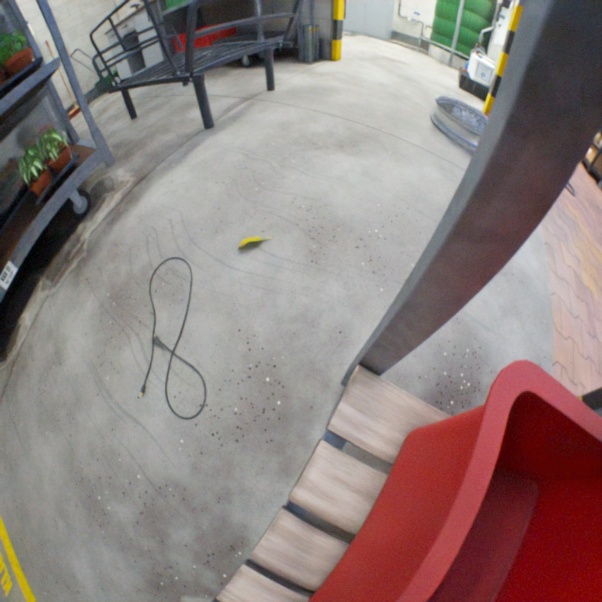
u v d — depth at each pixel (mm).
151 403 482
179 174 862
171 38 1604
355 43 2341
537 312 549
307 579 191
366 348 306
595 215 893
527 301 569
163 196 804
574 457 104
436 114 1054
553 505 135
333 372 514
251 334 558
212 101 1234
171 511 371
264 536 223
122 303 603
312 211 730
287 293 604
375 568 128
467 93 1588
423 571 69
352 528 225
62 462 375
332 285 611
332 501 244
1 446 322
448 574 161
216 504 388
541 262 641
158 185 841
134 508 360
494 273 109
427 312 171
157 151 981
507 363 490
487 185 81
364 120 1034
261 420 472
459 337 535
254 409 482
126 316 584
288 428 464
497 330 535
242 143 939
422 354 522
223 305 593
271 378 512
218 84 1416
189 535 348
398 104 1175
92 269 667
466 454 125
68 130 763
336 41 1494
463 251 115
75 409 455
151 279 631
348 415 294
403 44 2879
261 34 1287
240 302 596
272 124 1013
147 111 1325
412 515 142
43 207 582
